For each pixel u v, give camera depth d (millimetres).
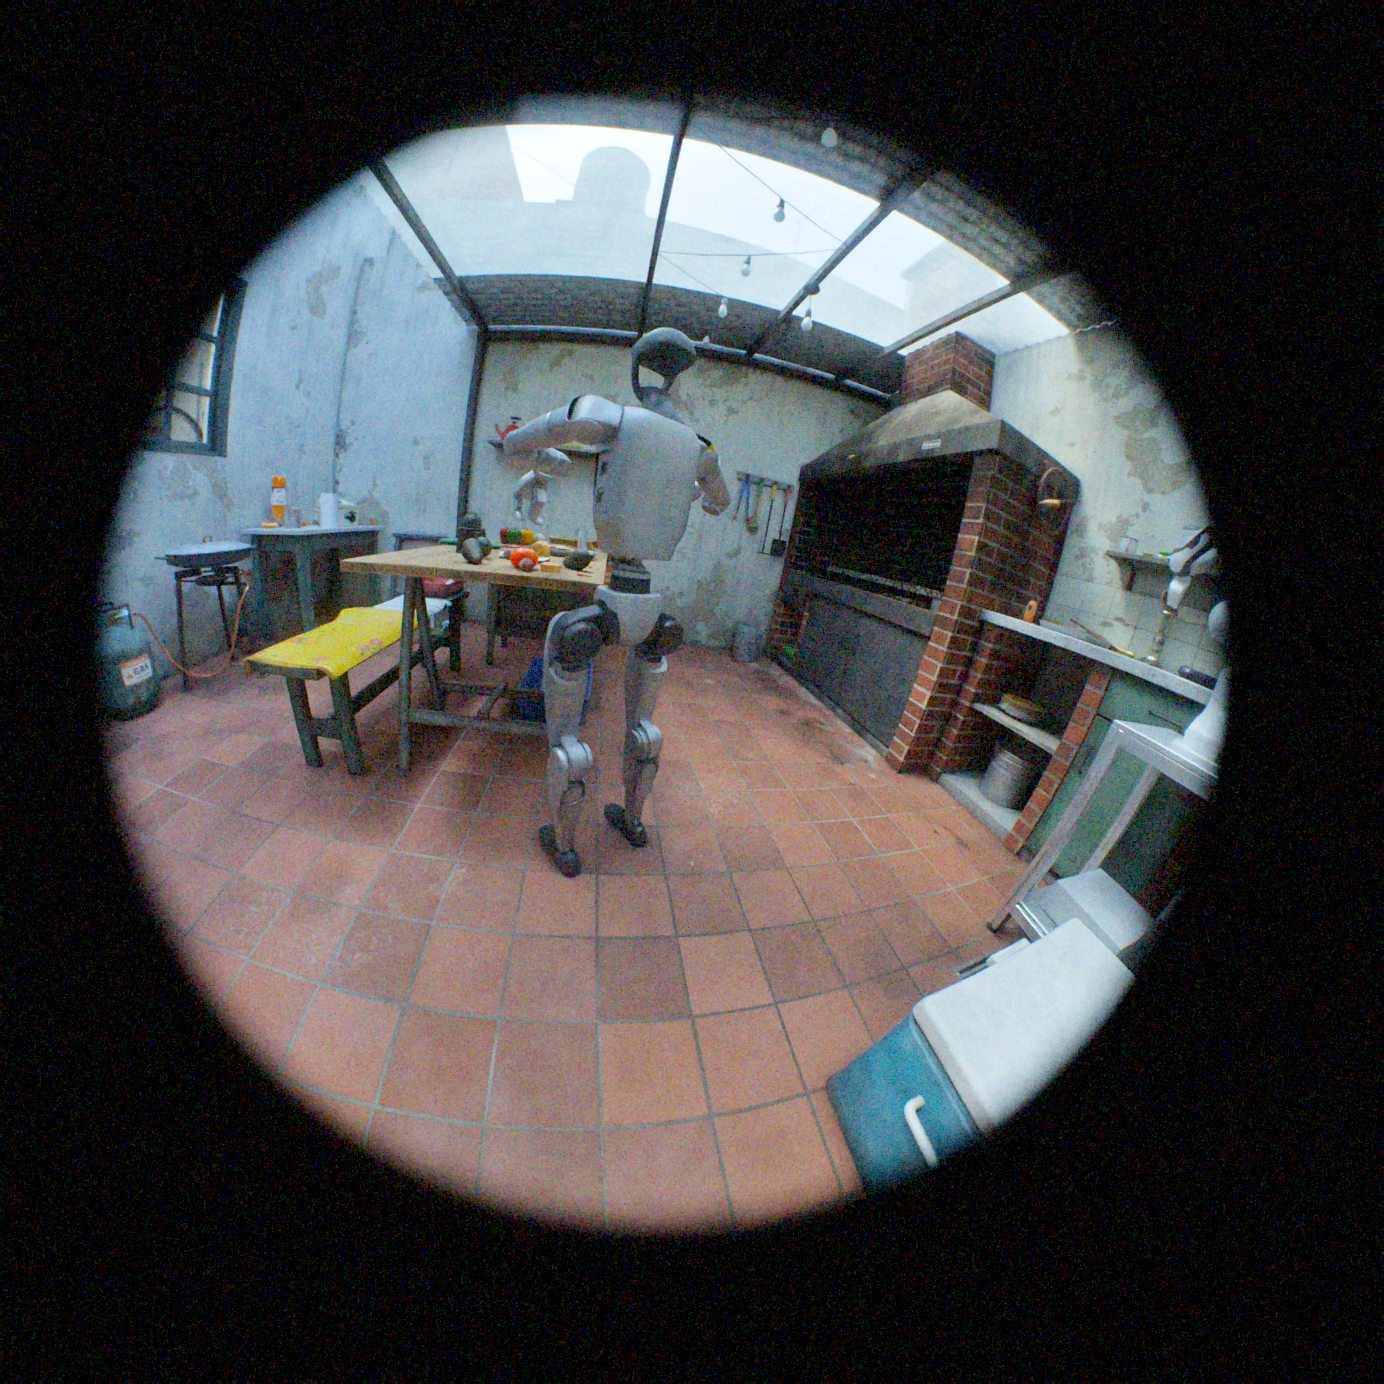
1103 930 504
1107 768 587
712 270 2448
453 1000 547
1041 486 1135
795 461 2876
